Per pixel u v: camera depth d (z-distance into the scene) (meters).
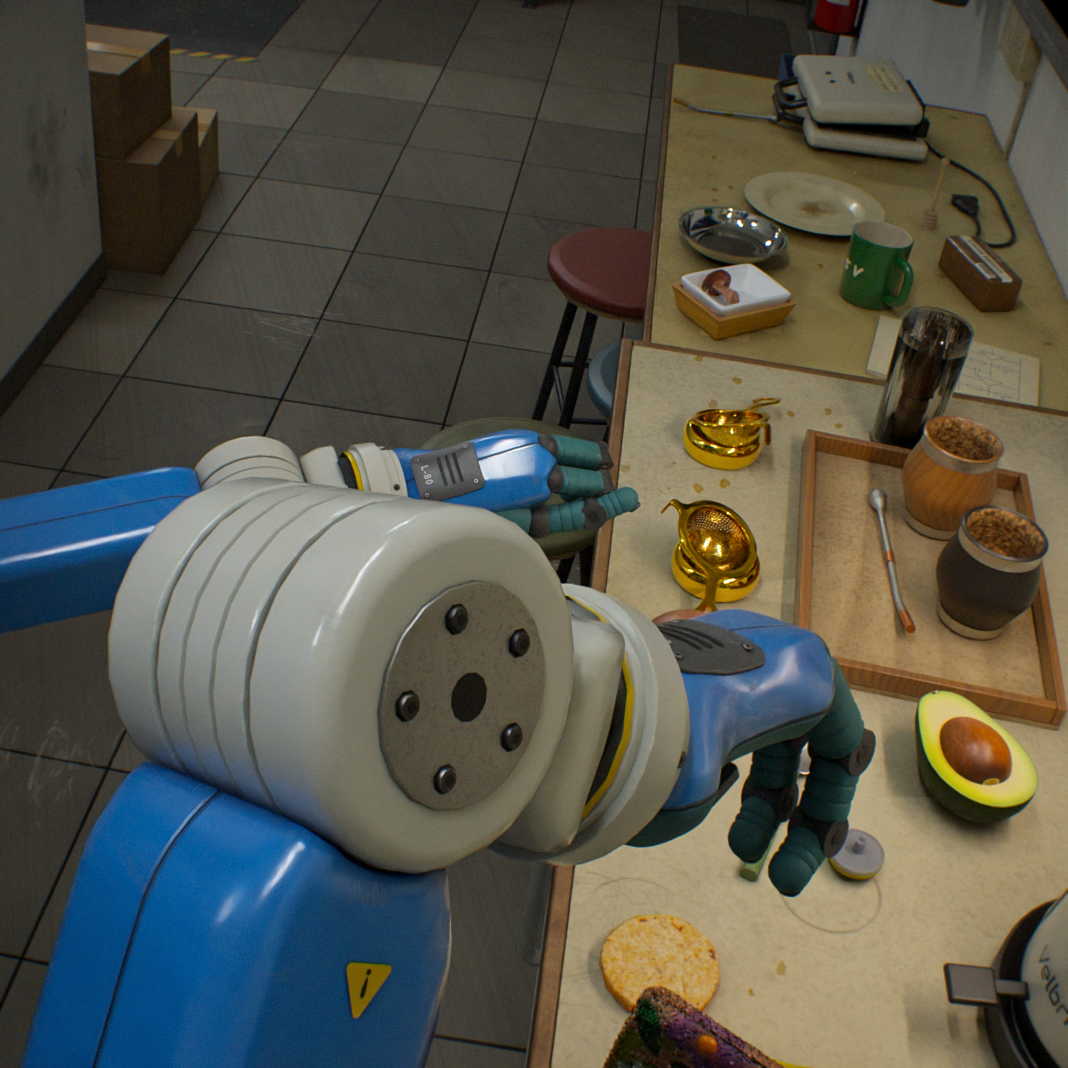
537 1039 0.736
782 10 5.252
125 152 2.940
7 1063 1.611
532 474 0.826
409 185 3.624
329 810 0.230
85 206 2.896
